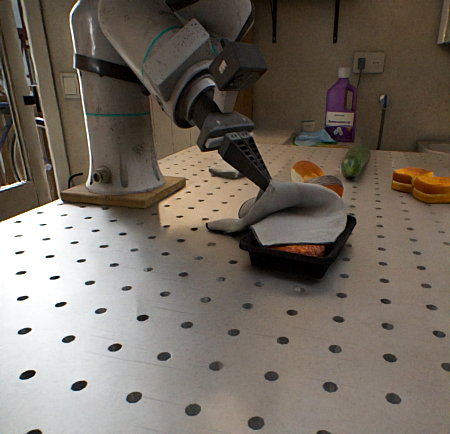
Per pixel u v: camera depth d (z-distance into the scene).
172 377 0.322
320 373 0.329
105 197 0.727
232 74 0.499
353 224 0.568
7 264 0.505
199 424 0.279
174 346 0.359
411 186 0.836
